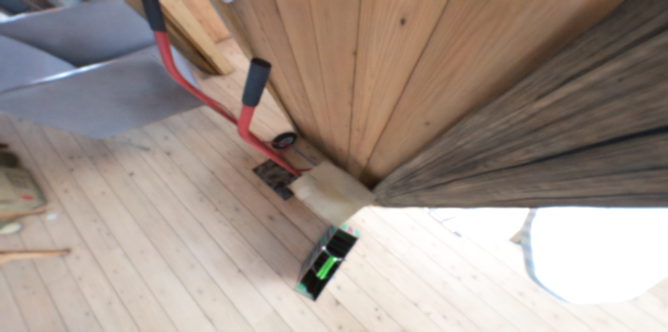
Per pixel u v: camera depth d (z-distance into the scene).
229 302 1.107
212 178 1.396
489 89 0.228
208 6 1.675
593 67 0.127
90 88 0.916
